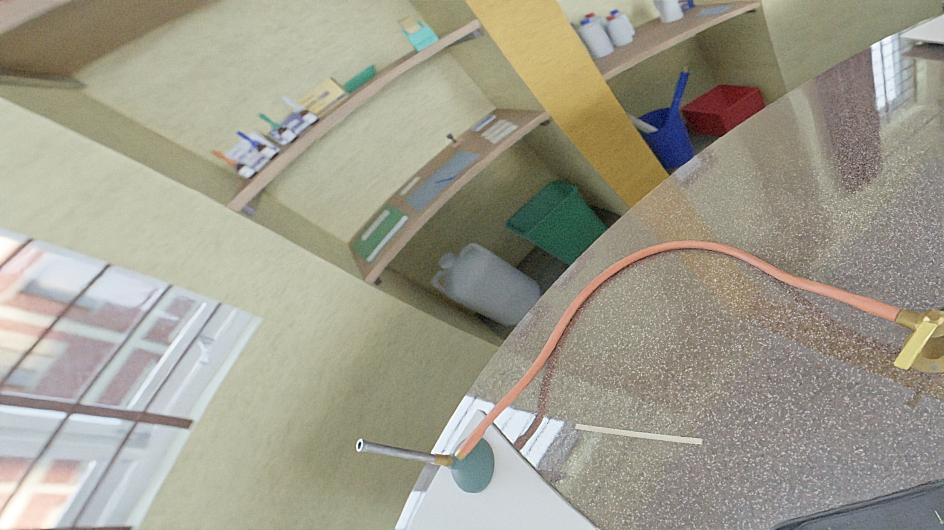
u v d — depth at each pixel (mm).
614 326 406
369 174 717
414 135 806
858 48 2154
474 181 1154
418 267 1075
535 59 791
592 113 1112
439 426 1023
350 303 615
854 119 573
